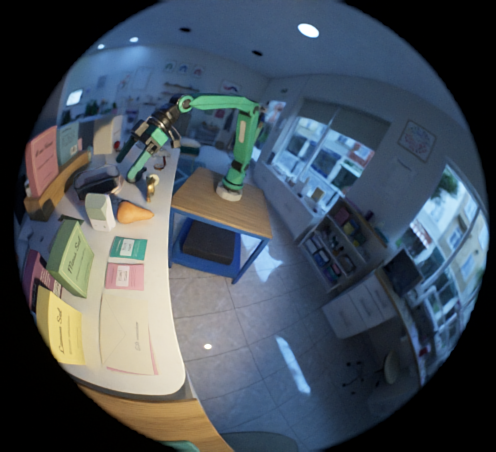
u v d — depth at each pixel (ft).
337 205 5.091
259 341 2.727
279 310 3.626
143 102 7.810
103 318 0.440
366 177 4.493
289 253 5.804
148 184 1.298
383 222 3.717
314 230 5.761
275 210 8.050
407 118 2.239
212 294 3.251
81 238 0.501
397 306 1.909
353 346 3.130
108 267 0.697
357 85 3.737
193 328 2.415
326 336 3.320
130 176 0.772
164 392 0.306
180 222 4.513
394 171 3.372
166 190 1.671
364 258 3.892
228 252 3.473
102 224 0.795
